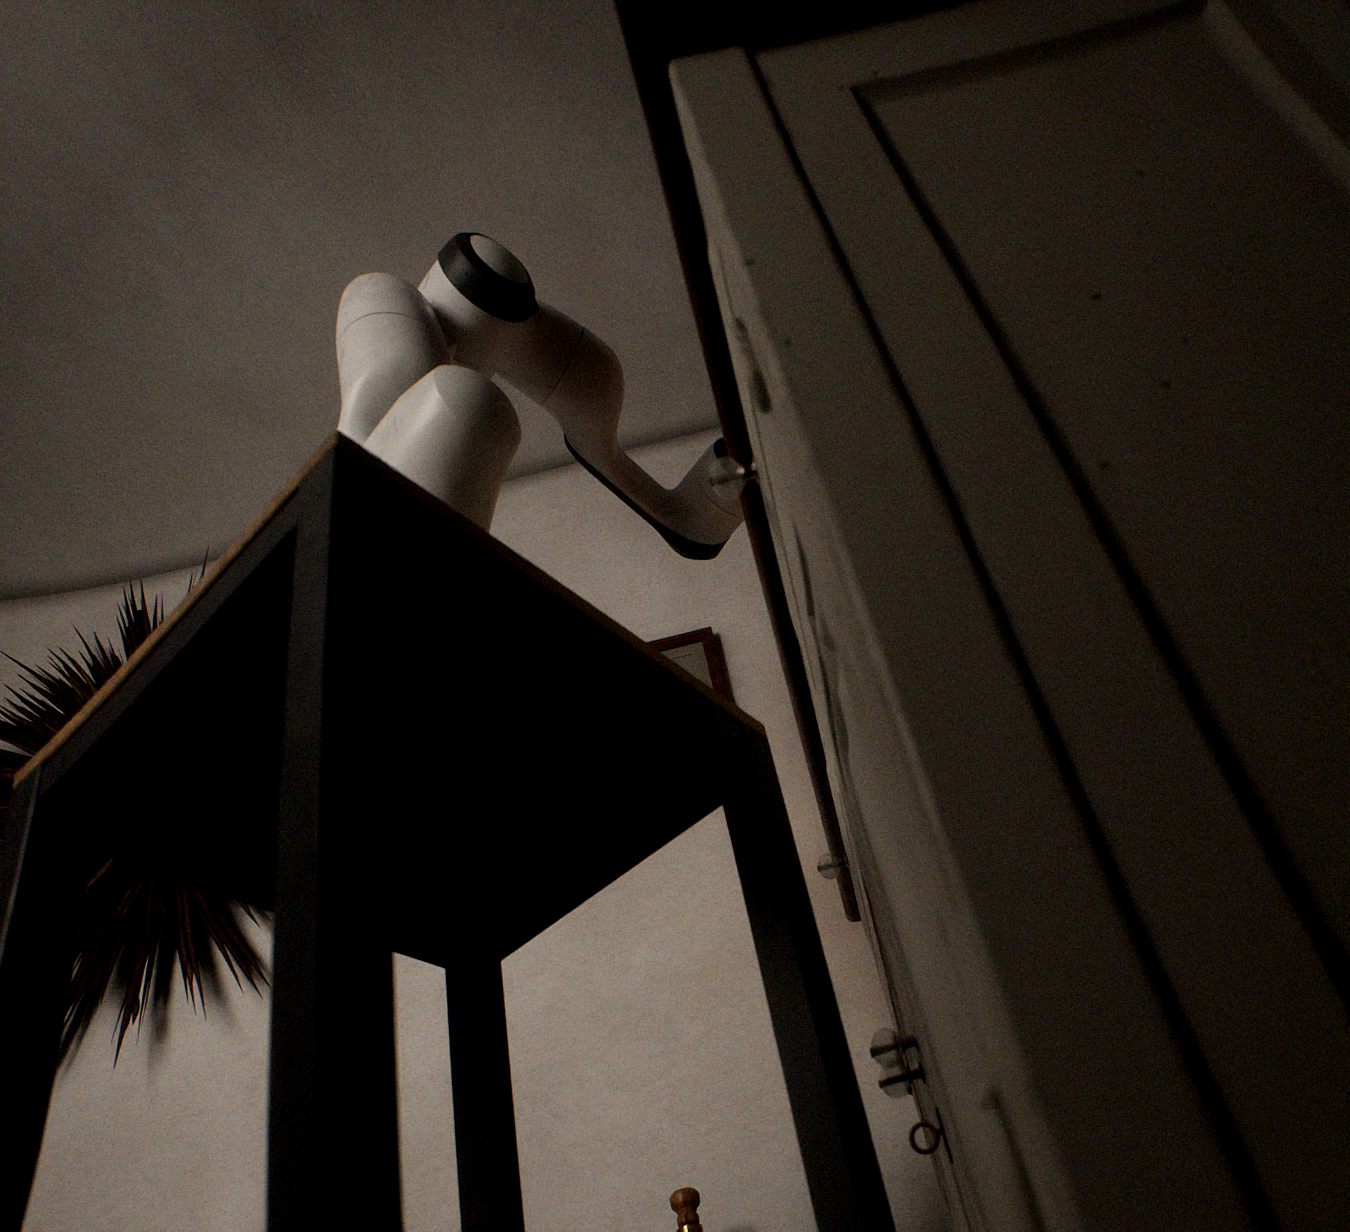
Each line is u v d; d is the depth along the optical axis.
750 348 0.536
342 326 1.057
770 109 0.582
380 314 1.046
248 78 1.719
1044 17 0.617
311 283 1.915
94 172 1.780
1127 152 0.552
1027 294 0.491
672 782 0.922
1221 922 0.315
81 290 1.879
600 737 0.872
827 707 0.789
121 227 1.825
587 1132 1.582
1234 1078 0.291
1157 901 0.320
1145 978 0.303
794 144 0.567
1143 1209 0.271
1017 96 0.590
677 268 2.065
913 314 0.477
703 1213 1.510
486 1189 0.892
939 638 0.373
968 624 0.375
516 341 1.239
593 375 1.307
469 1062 0.956
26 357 1.943
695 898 1.770
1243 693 0.365
